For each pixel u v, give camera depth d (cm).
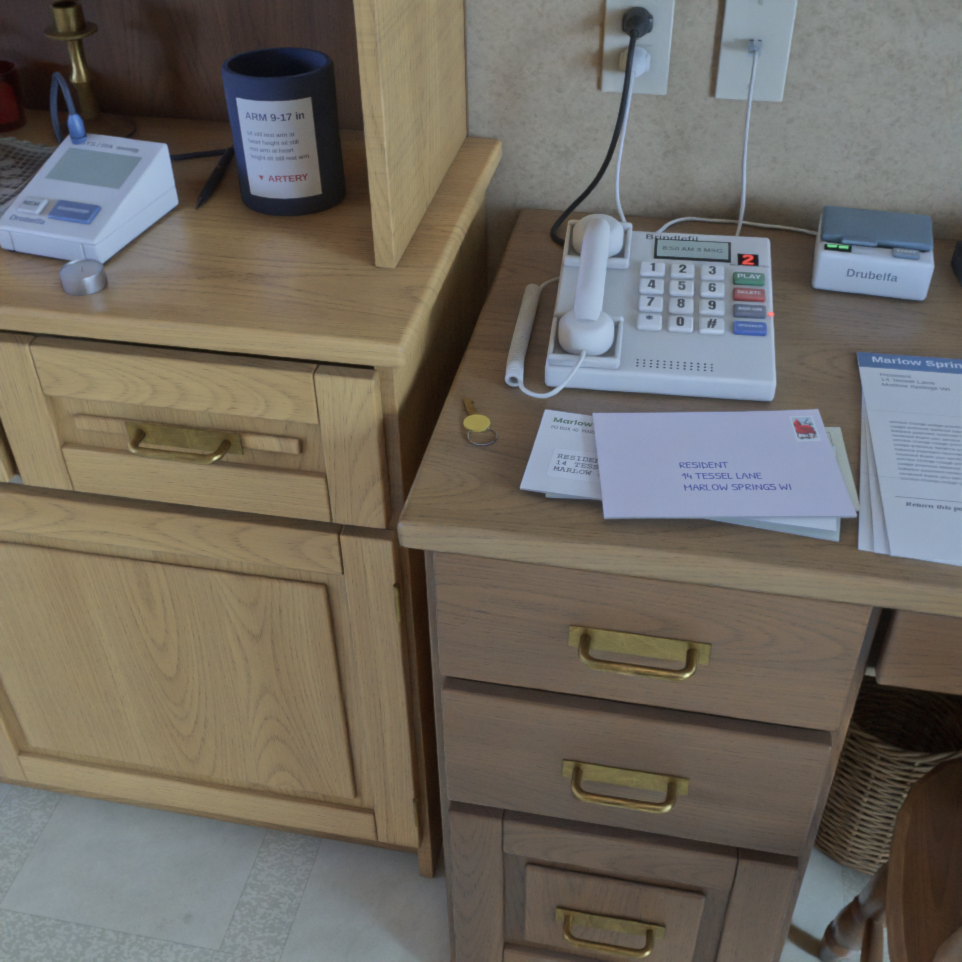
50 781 147.5
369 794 136.4
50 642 129.0
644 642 90.0
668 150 123.8
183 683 128.8
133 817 155.4
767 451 91.1
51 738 141.5
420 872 147.1
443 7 108.4
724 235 123.3
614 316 101.9
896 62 113.5
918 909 94.8
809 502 86.2
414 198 105.8
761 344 100.1
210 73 126.8
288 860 149.8
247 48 124.1
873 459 91.7
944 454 91.8
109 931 142.4
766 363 98.4
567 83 121.5
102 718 136.4
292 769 135.1
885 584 81.1
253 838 152.5
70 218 102.8
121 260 104.0
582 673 93.9
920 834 100.3
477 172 118.0
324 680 123.3
